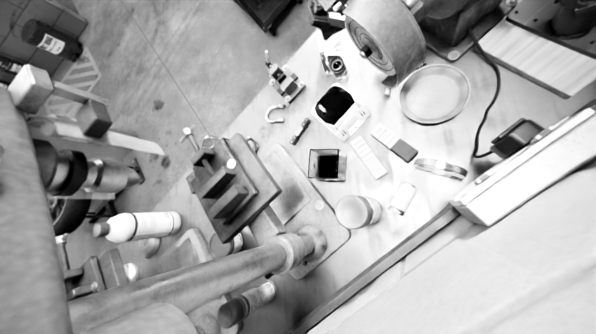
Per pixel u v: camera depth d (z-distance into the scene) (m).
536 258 0.148
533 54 0.493
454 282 0.197
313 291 0.614
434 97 0.568
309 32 1.860
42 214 0.180
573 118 0.244
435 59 0.585
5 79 3.400
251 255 0.365
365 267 0.572
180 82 2.414
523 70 0.495
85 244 2.598
